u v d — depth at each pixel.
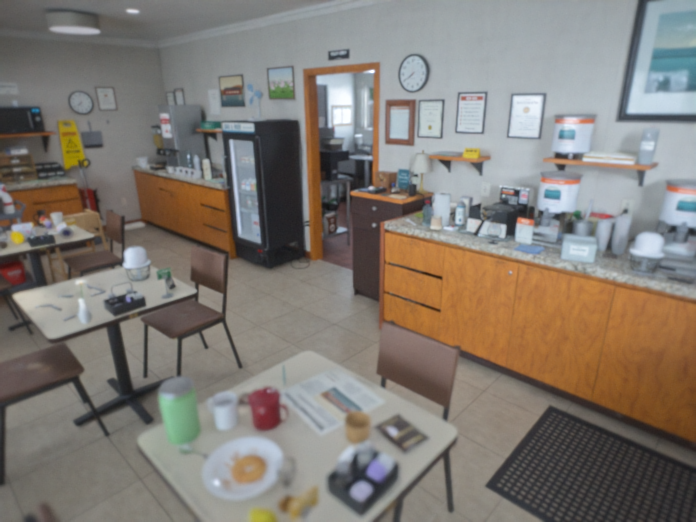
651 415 2.387
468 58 3.384
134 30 5.539
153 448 1.389
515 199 3.150
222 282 2.902
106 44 6.075
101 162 6.361
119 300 2.332
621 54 2.720
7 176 5.414
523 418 2.614
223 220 5.236
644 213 2.847
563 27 2.897
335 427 1.461
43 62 5.619
